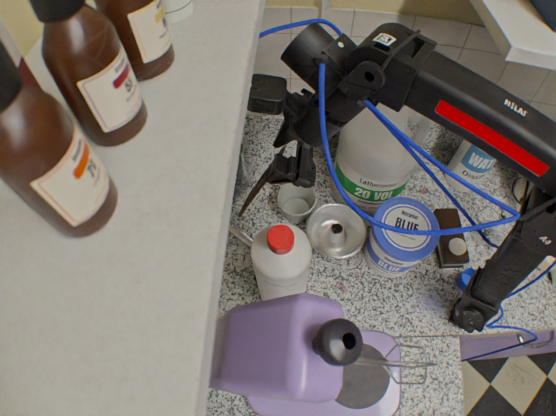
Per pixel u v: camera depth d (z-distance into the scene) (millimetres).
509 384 1329
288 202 757
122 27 176
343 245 710
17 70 97
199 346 134
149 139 188
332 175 361
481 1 352
